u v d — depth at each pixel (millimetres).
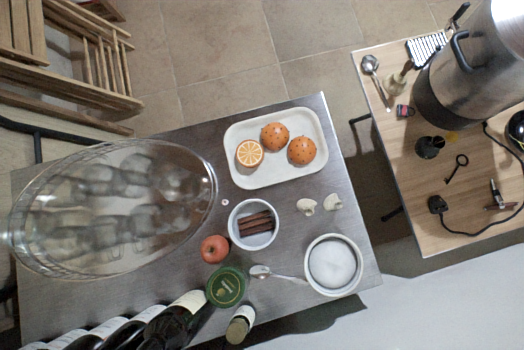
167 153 747
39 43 1155
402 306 717
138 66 1724
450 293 712
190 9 1819
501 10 525
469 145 897
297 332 743
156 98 1683
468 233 833
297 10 1838
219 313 671
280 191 737
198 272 690
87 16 1444
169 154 746
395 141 894
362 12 1849
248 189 721
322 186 743
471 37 598
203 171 739
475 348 480
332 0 1862
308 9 1842
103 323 612
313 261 653
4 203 911
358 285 693
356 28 1821
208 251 653
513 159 891
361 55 956
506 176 879
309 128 772
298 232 716
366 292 887
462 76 657
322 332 702
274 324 843
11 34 1122
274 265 698
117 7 1807
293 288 687
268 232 706
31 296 668
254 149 727
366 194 1593
